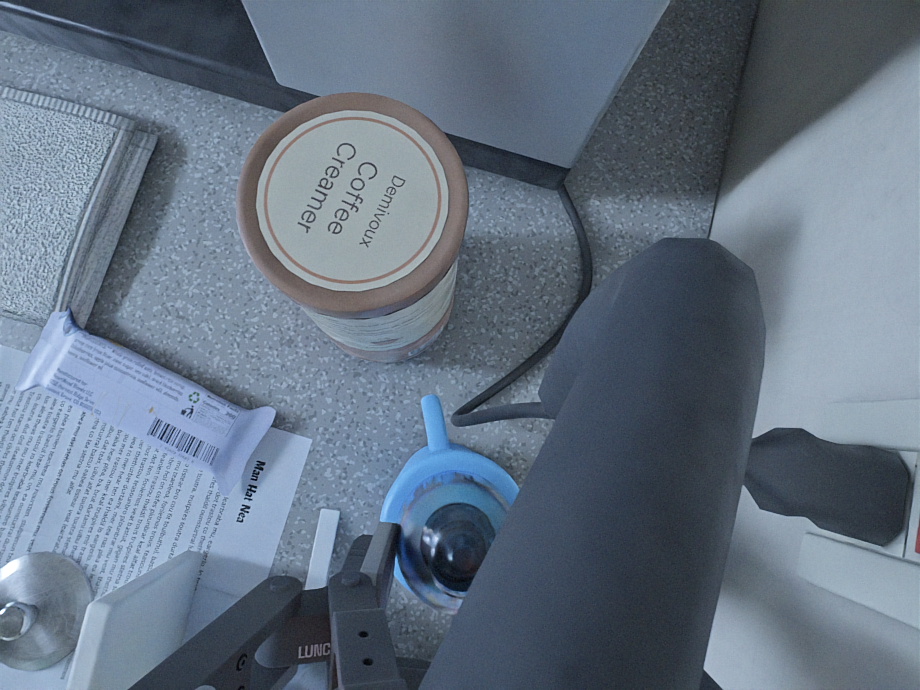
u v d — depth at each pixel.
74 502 0.350
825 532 0.203
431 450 0.243
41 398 0.360
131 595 0.263
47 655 0.328
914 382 0.190
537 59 0.256
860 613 0.185
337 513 0.352
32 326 0.367
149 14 0.354
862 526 0.171
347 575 0.155
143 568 0.345
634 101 0.412
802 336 0.259
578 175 0.400
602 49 0.238
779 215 0.311
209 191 0.388
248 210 0.210
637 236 0.394
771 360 0.278
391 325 0.250
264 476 0.357
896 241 0.218
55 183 0.366
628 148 0.405
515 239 0.390
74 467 0.353
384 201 0.213
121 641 0.258
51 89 0.396
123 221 0.379
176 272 0.377
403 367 0.373
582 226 0.388
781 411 0.258
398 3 0.246
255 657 0.148
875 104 0.255
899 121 0.236
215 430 0.345
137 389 0.346
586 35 0.233
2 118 0.373
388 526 0.192
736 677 0.235
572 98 0.276
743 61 0.421
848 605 0.190
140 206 0.384
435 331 0.338
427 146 0.217
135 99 0.397
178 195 0.386
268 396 0.366
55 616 0.331
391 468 0.361
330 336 0.315
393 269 0.208
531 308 0.383
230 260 0.380
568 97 0.276
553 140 0.318
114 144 0.375
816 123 0.300
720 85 0.417
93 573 0.343
